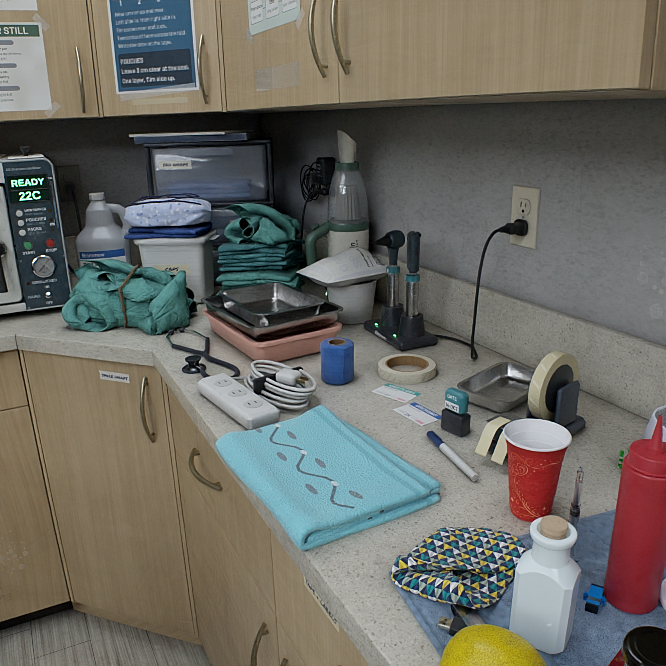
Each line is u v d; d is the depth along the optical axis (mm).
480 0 756
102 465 1577
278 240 1606
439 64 847
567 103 1068
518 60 721
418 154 1473
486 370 1157
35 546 1704
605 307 1073
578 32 641
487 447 889
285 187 2182
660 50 591
